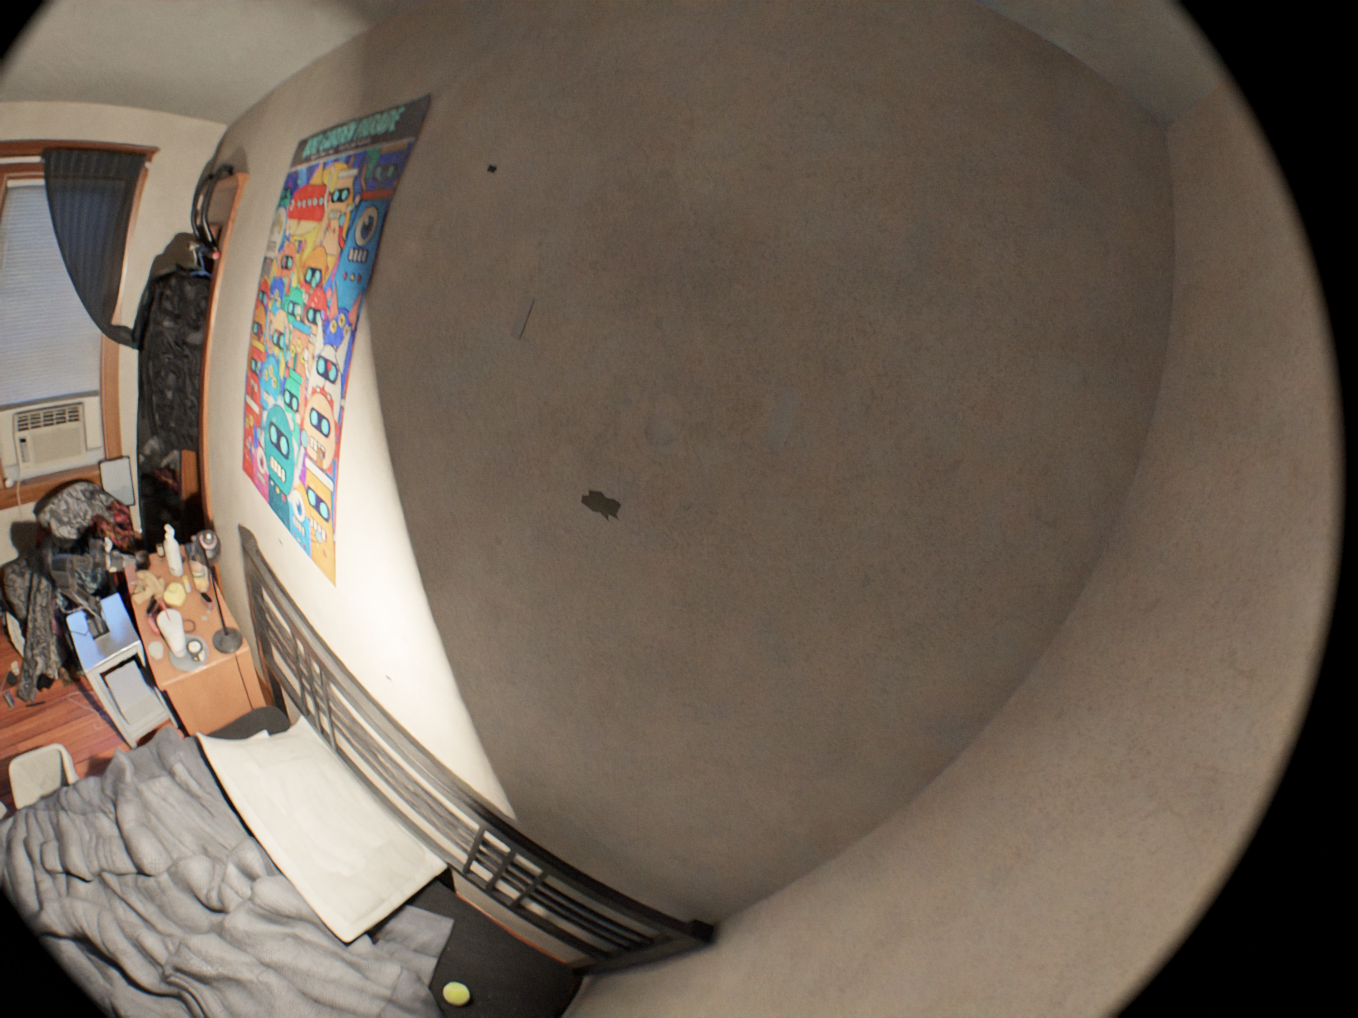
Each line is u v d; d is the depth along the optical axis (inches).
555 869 19.86
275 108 28.80
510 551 19.47
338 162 22.16
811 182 11.57
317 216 23.79
